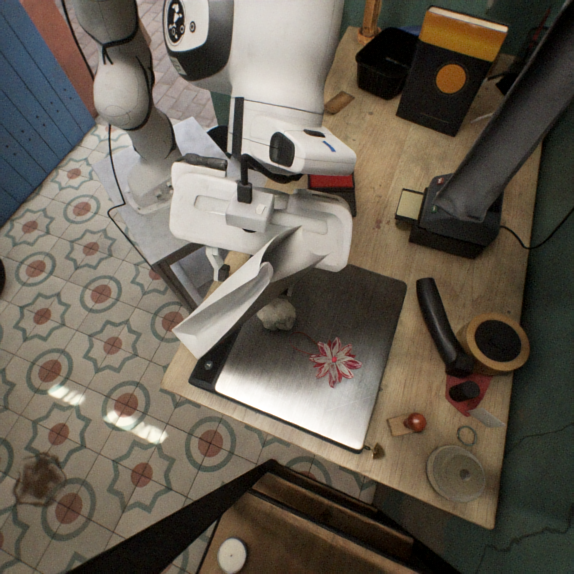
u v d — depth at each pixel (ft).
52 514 4.131
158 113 2.680
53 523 4.092
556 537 1.330
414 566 1.492
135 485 4.222
